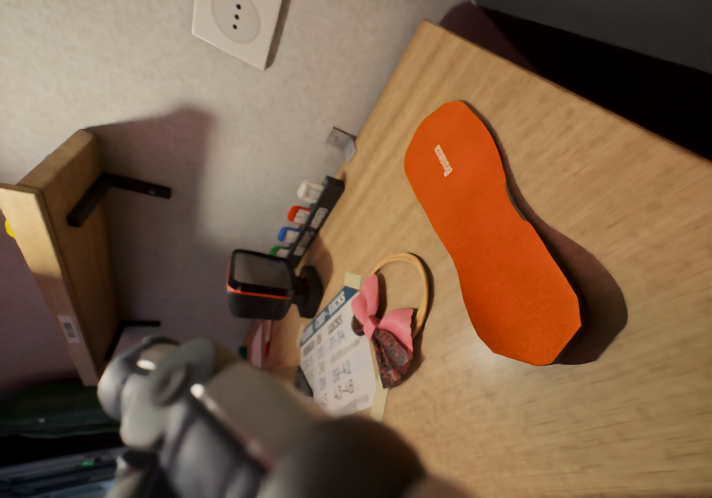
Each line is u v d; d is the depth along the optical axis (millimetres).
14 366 777
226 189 476
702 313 100
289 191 510
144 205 465
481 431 161
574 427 125
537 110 174
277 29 322
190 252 577
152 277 612
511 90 195
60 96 326
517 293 156
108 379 51
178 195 465
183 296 694
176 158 415
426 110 281
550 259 136
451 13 347
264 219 550
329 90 387
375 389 254
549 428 133
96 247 450
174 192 459
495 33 377
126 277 594
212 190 472
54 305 410
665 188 116
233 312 356
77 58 303
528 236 155
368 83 391
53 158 309
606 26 174
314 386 369
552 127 163
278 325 591
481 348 172
